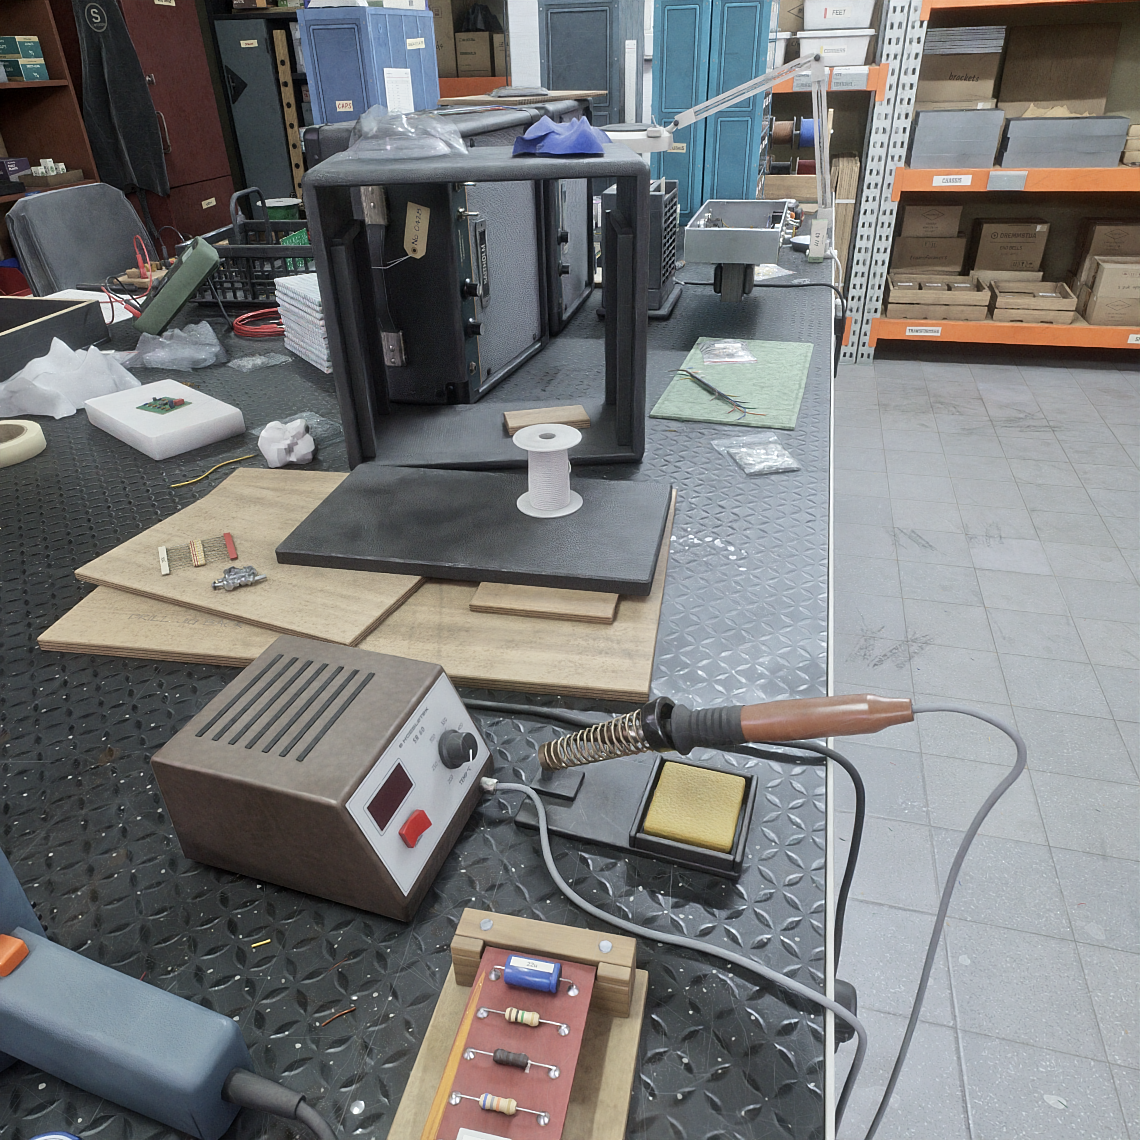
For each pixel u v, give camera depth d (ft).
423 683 1.722
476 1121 1.170
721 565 2.639
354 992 1.472
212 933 1.580
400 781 1.591
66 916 1.621
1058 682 6.469
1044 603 7.366
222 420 3.582
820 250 6.145
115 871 1.707
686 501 3.016
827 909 1.591
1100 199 12.846
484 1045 1.258
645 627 2.300
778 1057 1.360
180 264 4.848
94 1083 1.277
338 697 1.692
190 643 2.296
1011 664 6.667
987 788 5.580
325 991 1.476
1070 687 6.416
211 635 2.325
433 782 1.671
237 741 1.591
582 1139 1.229
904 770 5.735
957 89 12.004
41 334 4.463
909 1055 4.138
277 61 13.091
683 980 1.474
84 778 1.931
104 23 11.014
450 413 3.676
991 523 8.594
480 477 2.952
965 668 6.640
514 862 1.697
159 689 2.195
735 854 1.634
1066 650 6.800
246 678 1.752
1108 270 11.619
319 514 2.747
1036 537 8.331
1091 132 10.934
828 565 2.653
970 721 6.127
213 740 1.596
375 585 2.464
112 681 2.229
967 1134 3.840
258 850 1.597
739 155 7.195
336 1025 1.424
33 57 10.655
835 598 7.518
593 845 1.727
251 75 13.243
